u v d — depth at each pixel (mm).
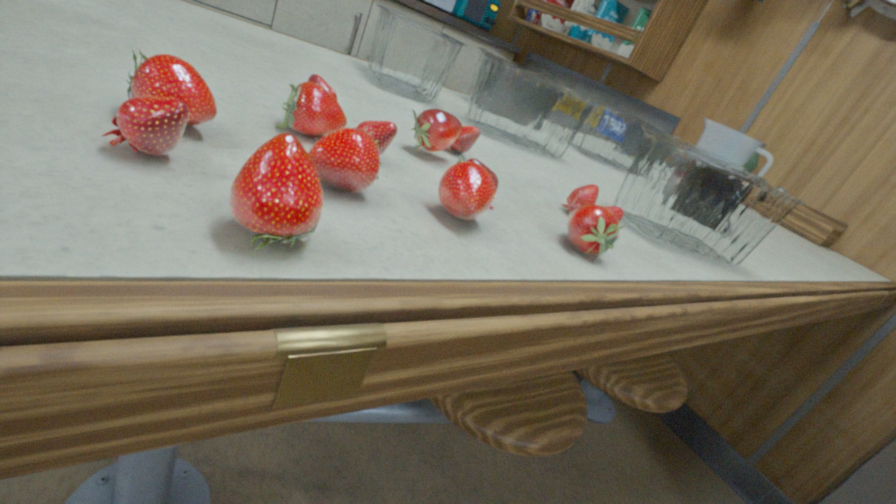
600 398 1547
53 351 140
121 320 156
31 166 204
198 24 595
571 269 354
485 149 611
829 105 1287
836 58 1280
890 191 1183
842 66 1269
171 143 245
